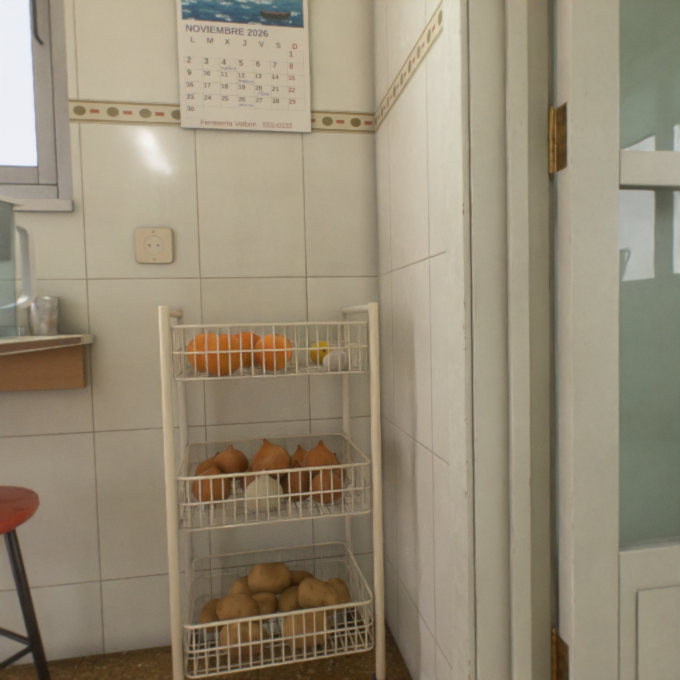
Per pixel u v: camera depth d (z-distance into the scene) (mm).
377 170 1241
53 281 1142
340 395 1264
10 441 1140
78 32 1130
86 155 1143
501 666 761
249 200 1208
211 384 1210
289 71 1202
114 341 1169
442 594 891
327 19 1221
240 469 1057
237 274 1210
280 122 1204
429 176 890
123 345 1173
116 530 1187
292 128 1209
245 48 1183
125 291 1169
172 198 1178
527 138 723
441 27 813
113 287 1164
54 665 1156
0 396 1133
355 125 1242
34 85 1160
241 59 1183
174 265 1185
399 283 1088
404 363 1071
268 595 1085
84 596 1180
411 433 1038
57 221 1138
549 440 760
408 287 1027
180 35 1158
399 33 1033
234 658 1165
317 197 1235
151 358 1184
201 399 1207
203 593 1188
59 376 1131
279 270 1226
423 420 962
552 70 741
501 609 758
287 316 1234
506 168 731
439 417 878
